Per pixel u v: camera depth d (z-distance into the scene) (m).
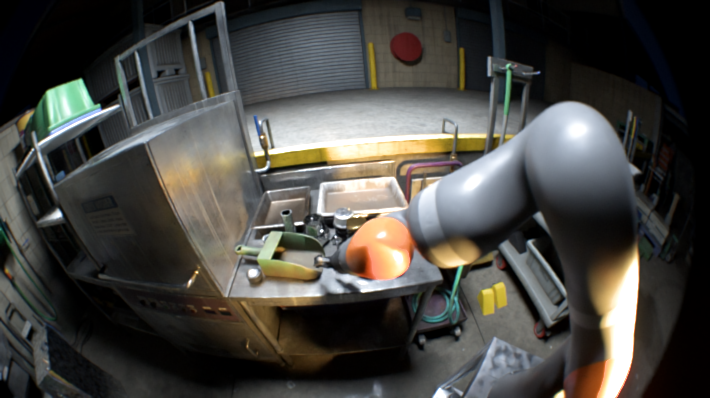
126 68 2.270
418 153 1.253
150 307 0.840
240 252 0.829
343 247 0.534
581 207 0.096
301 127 1.729
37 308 0.680
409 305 1.340
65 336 0.943
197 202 0.648
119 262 0.664
